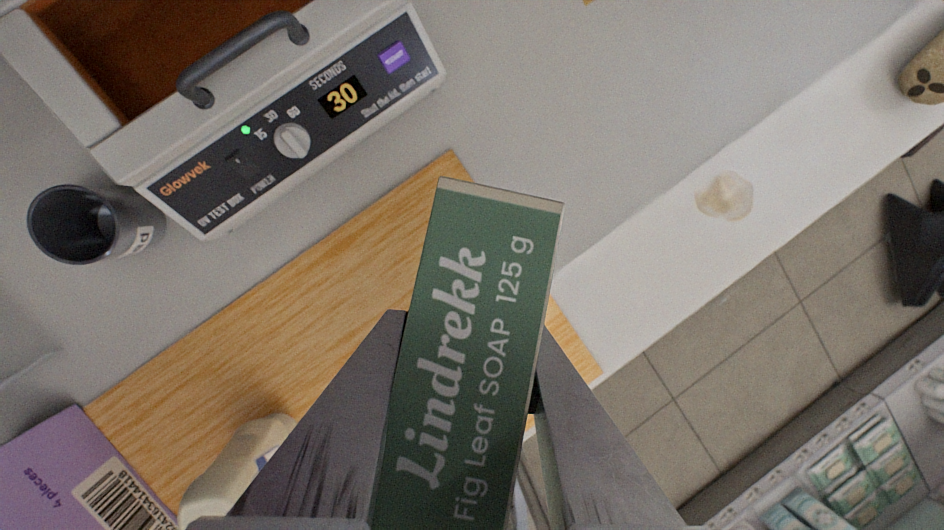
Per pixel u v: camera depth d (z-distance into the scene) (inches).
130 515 15.27
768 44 18.34
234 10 14.02
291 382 16.88
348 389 4.07
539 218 4.43
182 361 16.08
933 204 63.30
